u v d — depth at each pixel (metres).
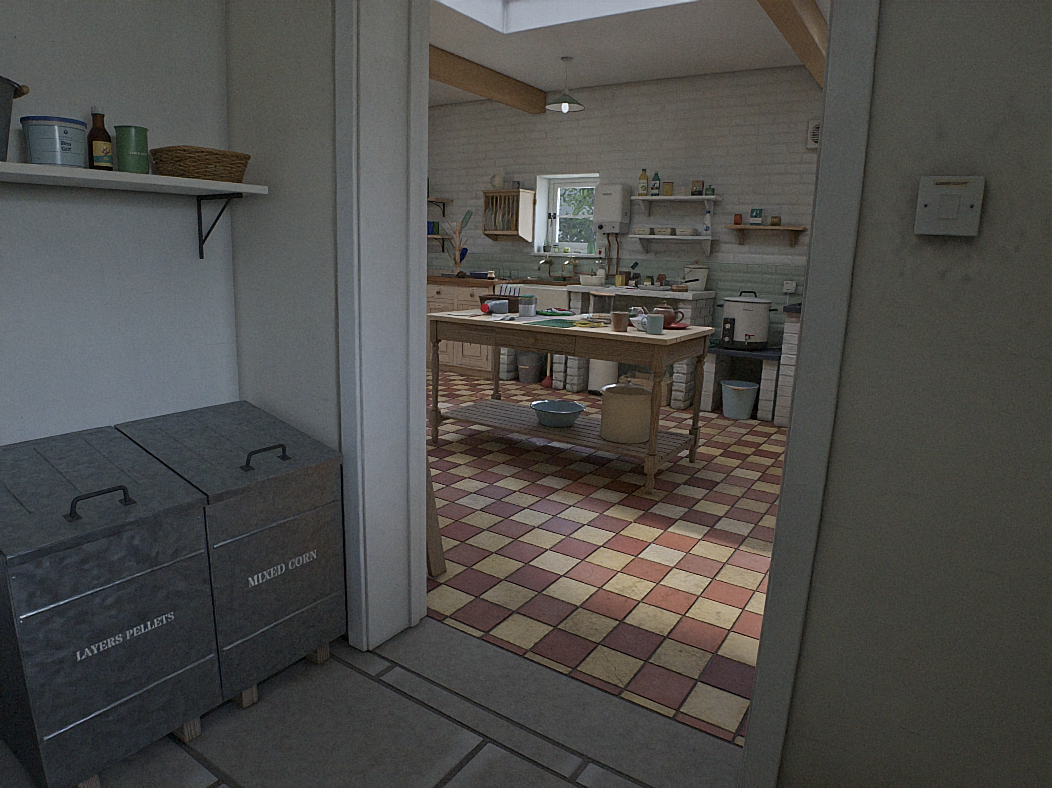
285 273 1.826
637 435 3.485
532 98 5.678
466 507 2.994
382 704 1.660
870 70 0.962
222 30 1.815
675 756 1.509
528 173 6.084
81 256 1.602
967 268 0.947
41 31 1.443
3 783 1.314
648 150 5.412
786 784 1.232
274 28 1.704
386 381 1.789
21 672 1.166
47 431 1.592
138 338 1.756
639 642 1.974
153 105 1.692
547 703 1.688
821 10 3.597
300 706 1.635
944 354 0.982
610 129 5.564
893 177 0.983
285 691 1.690
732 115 4.992
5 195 1.441
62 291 1.577
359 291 1.671
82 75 1.535
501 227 6.084
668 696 1.725
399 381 1.832
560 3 4.041
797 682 1.191
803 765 1.207
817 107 4.647
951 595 1.025
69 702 1.234
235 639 1.552
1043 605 0.952
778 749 1.214
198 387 1.927
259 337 1.940
